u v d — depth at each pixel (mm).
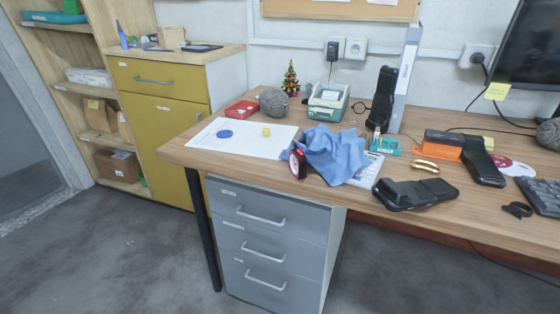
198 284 1187
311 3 1048
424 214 545
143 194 1590
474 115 990
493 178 619
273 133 847
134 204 1627
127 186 1654
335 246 1095
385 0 954
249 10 1146
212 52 1069
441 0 912
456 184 631
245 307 1103
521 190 616
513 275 1249
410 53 726
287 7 1087
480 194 601
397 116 822
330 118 917
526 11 723
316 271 836
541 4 709
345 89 927
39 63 1342
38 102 1430
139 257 1306
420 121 940
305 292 915
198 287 1175
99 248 1352
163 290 1164
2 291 1181
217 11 1216
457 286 1193
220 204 844
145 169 1452
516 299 1155
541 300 1158
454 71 999
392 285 1191
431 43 981
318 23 1087
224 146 774
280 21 1137
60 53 1411
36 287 1188
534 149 777
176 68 1039
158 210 1584
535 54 752
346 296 1146
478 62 873
